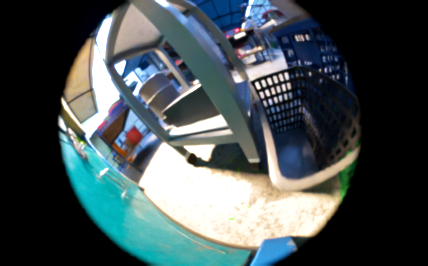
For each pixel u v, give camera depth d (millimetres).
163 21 57
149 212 166
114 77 190
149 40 269
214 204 257
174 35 77
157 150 1013
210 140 239
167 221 164
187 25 70
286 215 100
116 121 878
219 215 213
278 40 192
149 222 103
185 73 3389
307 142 200
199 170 432
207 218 218
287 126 283
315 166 130
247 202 208
